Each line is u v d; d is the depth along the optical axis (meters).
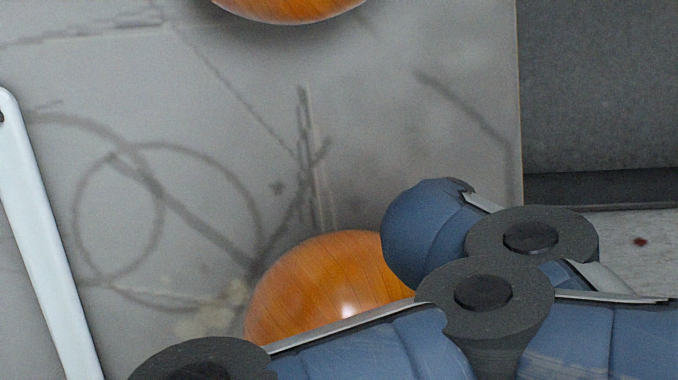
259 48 0.390
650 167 1.356
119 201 0.427
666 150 1.343
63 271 0.437
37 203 0.422
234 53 0.392
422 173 0.407
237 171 0.415
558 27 1.284
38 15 0.394
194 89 0.401
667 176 1.329
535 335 0.122
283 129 0.405
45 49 0.400
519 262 0.131
